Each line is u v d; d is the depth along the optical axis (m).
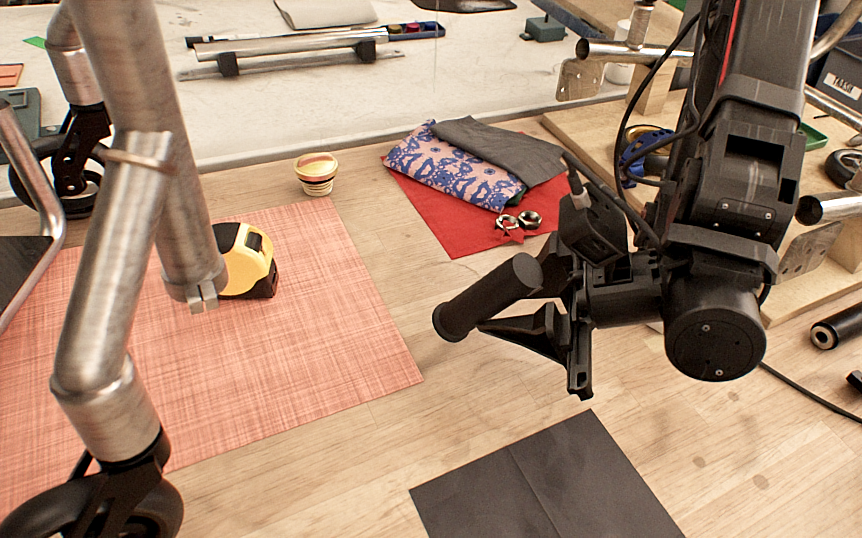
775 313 0.656
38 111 0.792
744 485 0.514
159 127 0.299
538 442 0.521
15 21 1.007
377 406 0.530
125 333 0.301
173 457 0.472
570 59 0.870
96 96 0.591
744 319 0.369
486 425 0.529
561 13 1.374
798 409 0.582
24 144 0.565
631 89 0.982
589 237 0.407
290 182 0.761
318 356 0.561
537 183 0.790
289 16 1.116
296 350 0.564
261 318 0.588
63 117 0.811
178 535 0.431
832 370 0.626
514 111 0.973
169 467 0.466
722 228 0.410
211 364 0.541
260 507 0.453
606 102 0.997
